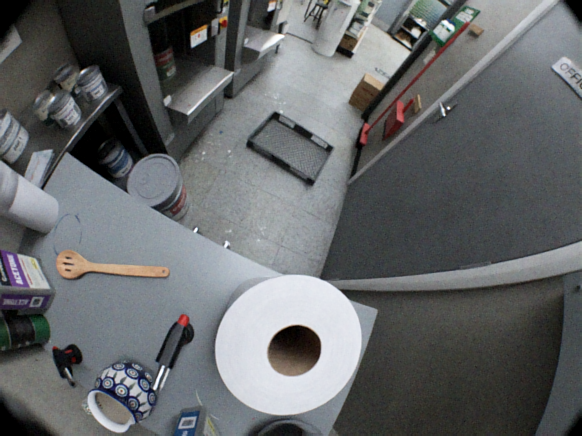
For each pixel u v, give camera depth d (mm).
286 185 1454
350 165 1695
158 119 796
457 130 569
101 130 843
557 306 123
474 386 207
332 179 1590
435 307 425
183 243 339
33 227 179
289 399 122
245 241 1256
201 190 1260
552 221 182
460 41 590
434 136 711
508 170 325
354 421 416
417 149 819
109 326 243
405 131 964
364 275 844
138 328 265
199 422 203
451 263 440
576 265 103
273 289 146
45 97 258
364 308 406
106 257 278
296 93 1790
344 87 2073
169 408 229
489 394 166
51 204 225
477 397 184
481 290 315
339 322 153
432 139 721
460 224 457
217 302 328
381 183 1063
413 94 1030
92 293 247
